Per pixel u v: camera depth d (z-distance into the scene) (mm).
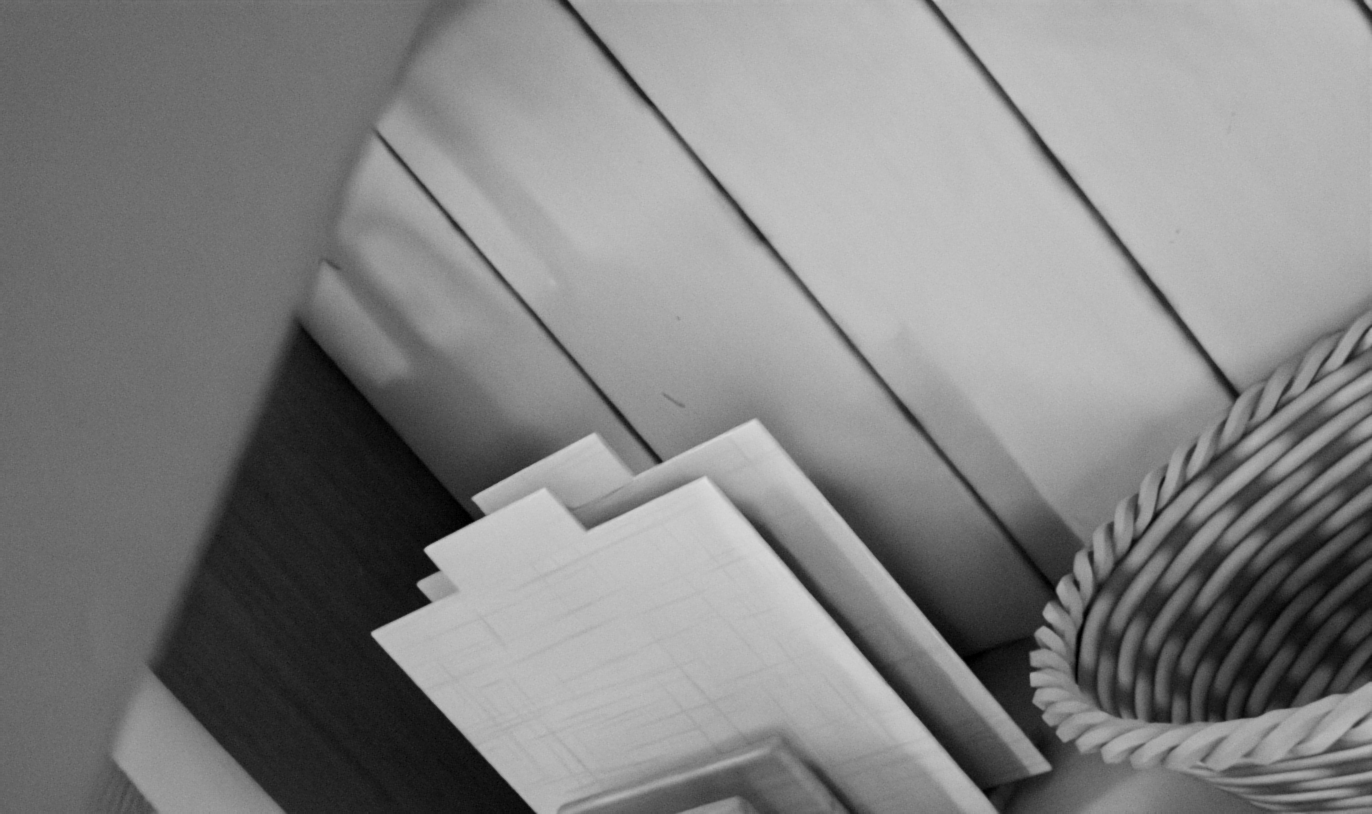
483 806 740
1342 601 527
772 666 575
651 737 620
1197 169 543
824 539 569
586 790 653
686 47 599
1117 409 602
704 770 591
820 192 607
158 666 682
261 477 728
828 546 570
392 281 717
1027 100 555
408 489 763
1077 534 638
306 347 756
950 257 599
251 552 716
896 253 607
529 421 726
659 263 653
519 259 682
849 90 581
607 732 629
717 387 673
